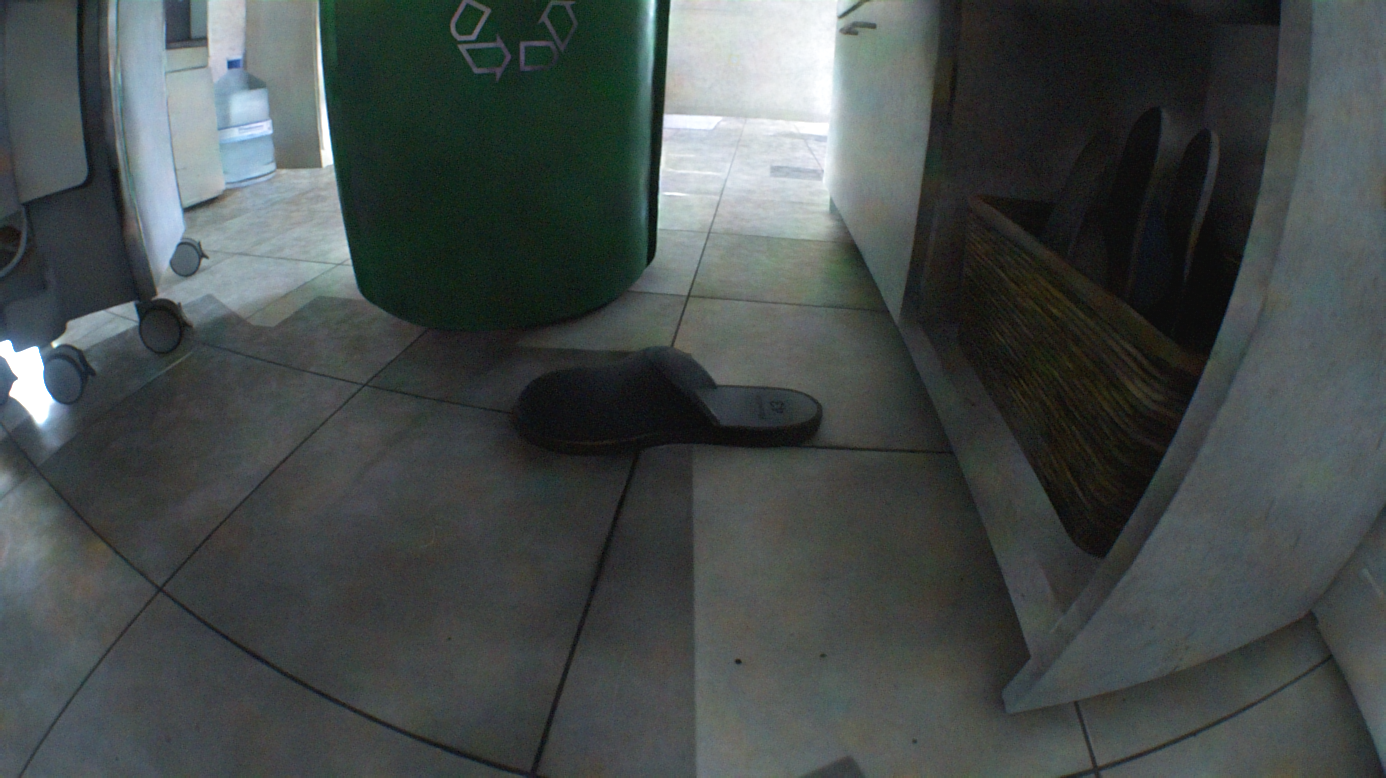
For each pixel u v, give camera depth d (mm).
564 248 675
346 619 274
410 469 429
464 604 309
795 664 283
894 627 304
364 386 542
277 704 197
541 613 311
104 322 577
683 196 1424
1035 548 261
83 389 392
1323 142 99
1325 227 109
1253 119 346
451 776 192
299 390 514
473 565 342
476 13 519
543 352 642
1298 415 136
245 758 153
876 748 222
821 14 3508
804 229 1179
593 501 419
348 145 605
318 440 443
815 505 422
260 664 219
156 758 117
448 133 565
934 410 549
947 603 318
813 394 580
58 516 236
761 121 3609
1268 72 314
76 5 276
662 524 399
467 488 417
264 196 1407
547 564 352
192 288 739
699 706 255
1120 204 420
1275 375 132
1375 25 75
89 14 334
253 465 391
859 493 434
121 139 422
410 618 289
